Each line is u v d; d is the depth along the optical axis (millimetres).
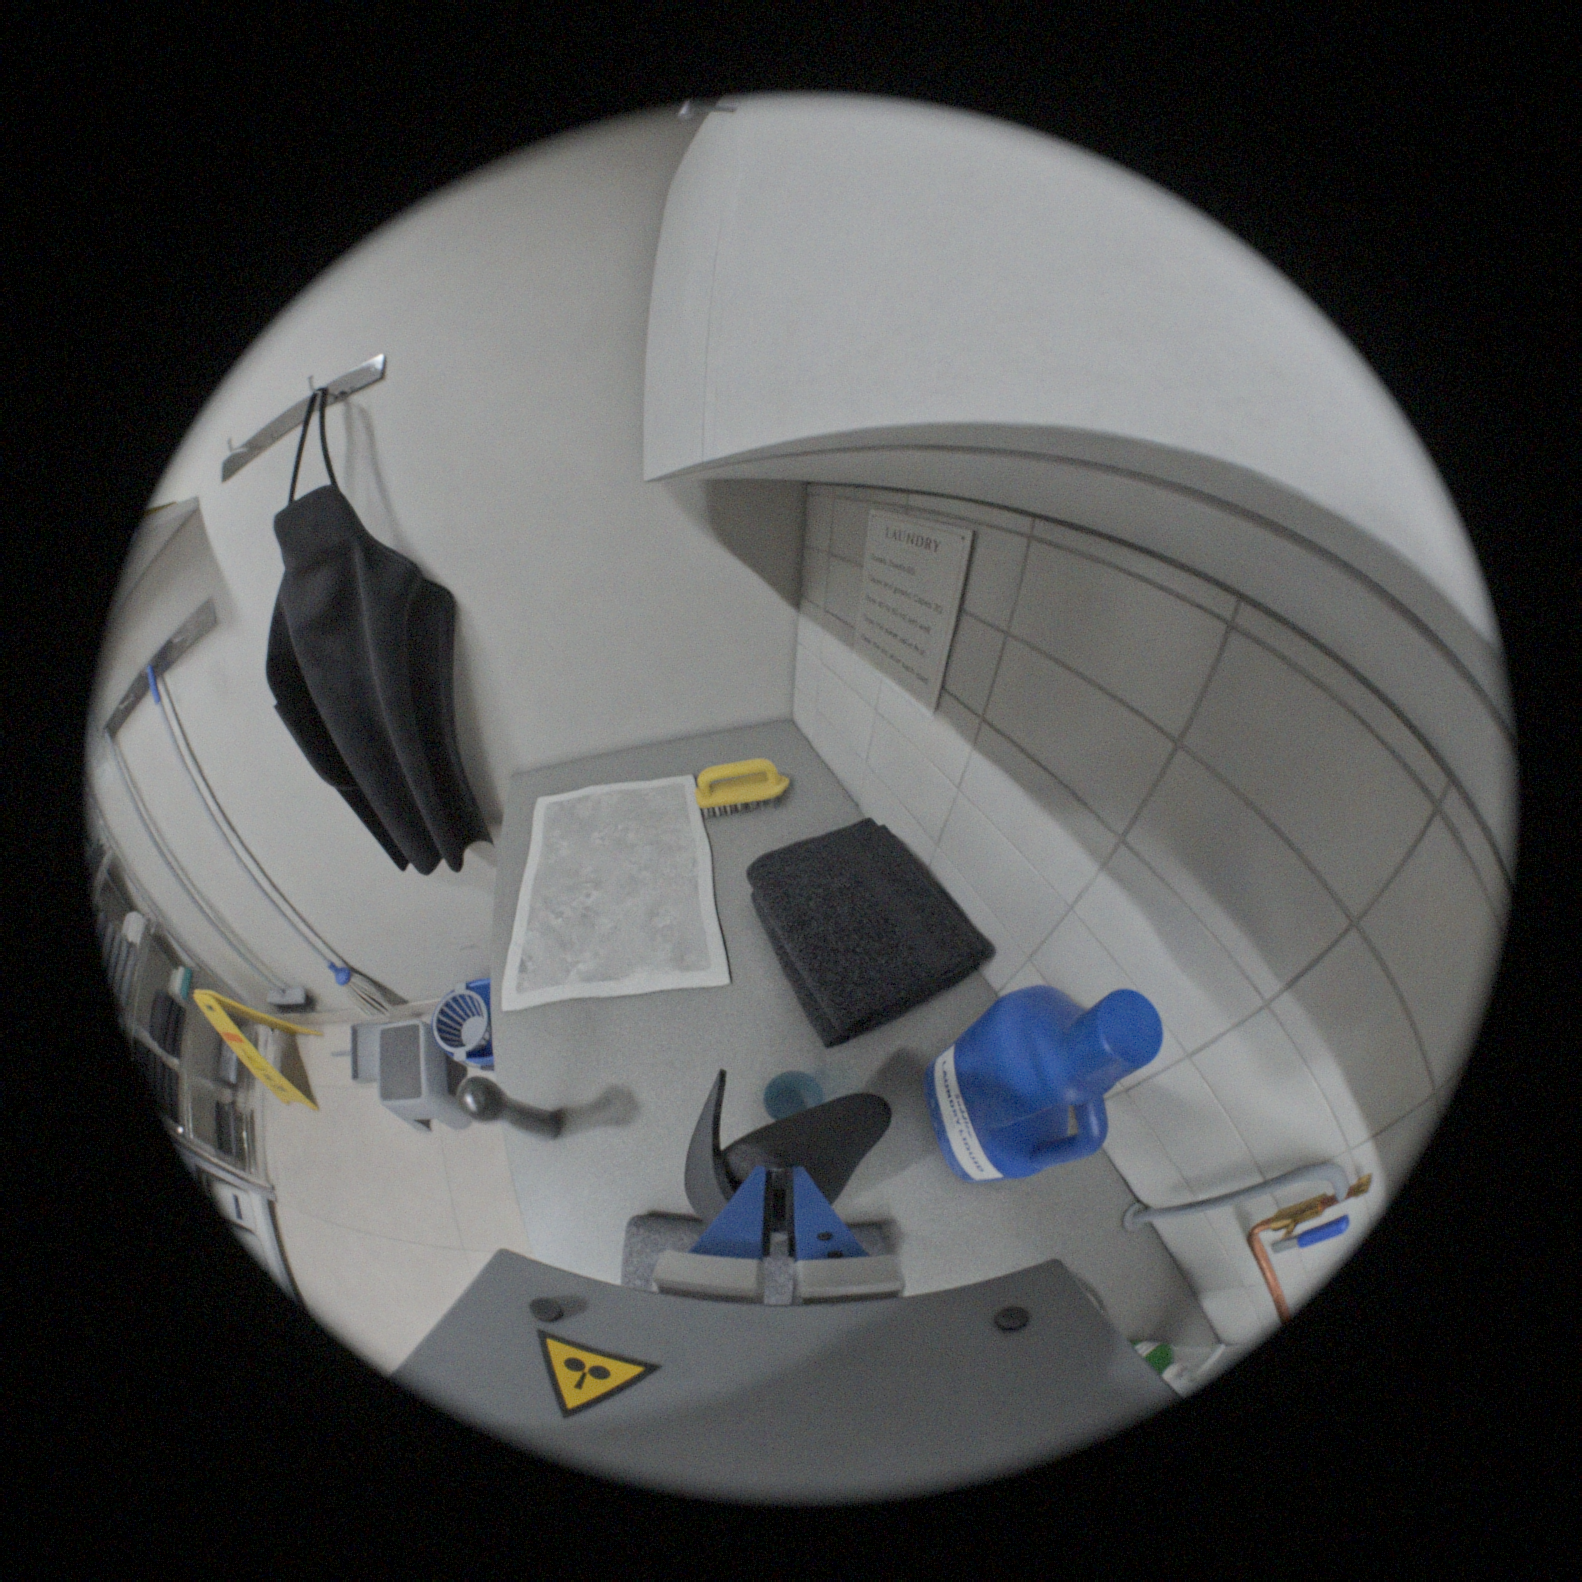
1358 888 111
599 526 579
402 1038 831
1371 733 96
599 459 504
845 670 718
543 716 748
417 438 325
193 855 325
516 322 267
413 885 814
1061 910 395
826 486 608
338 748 478
